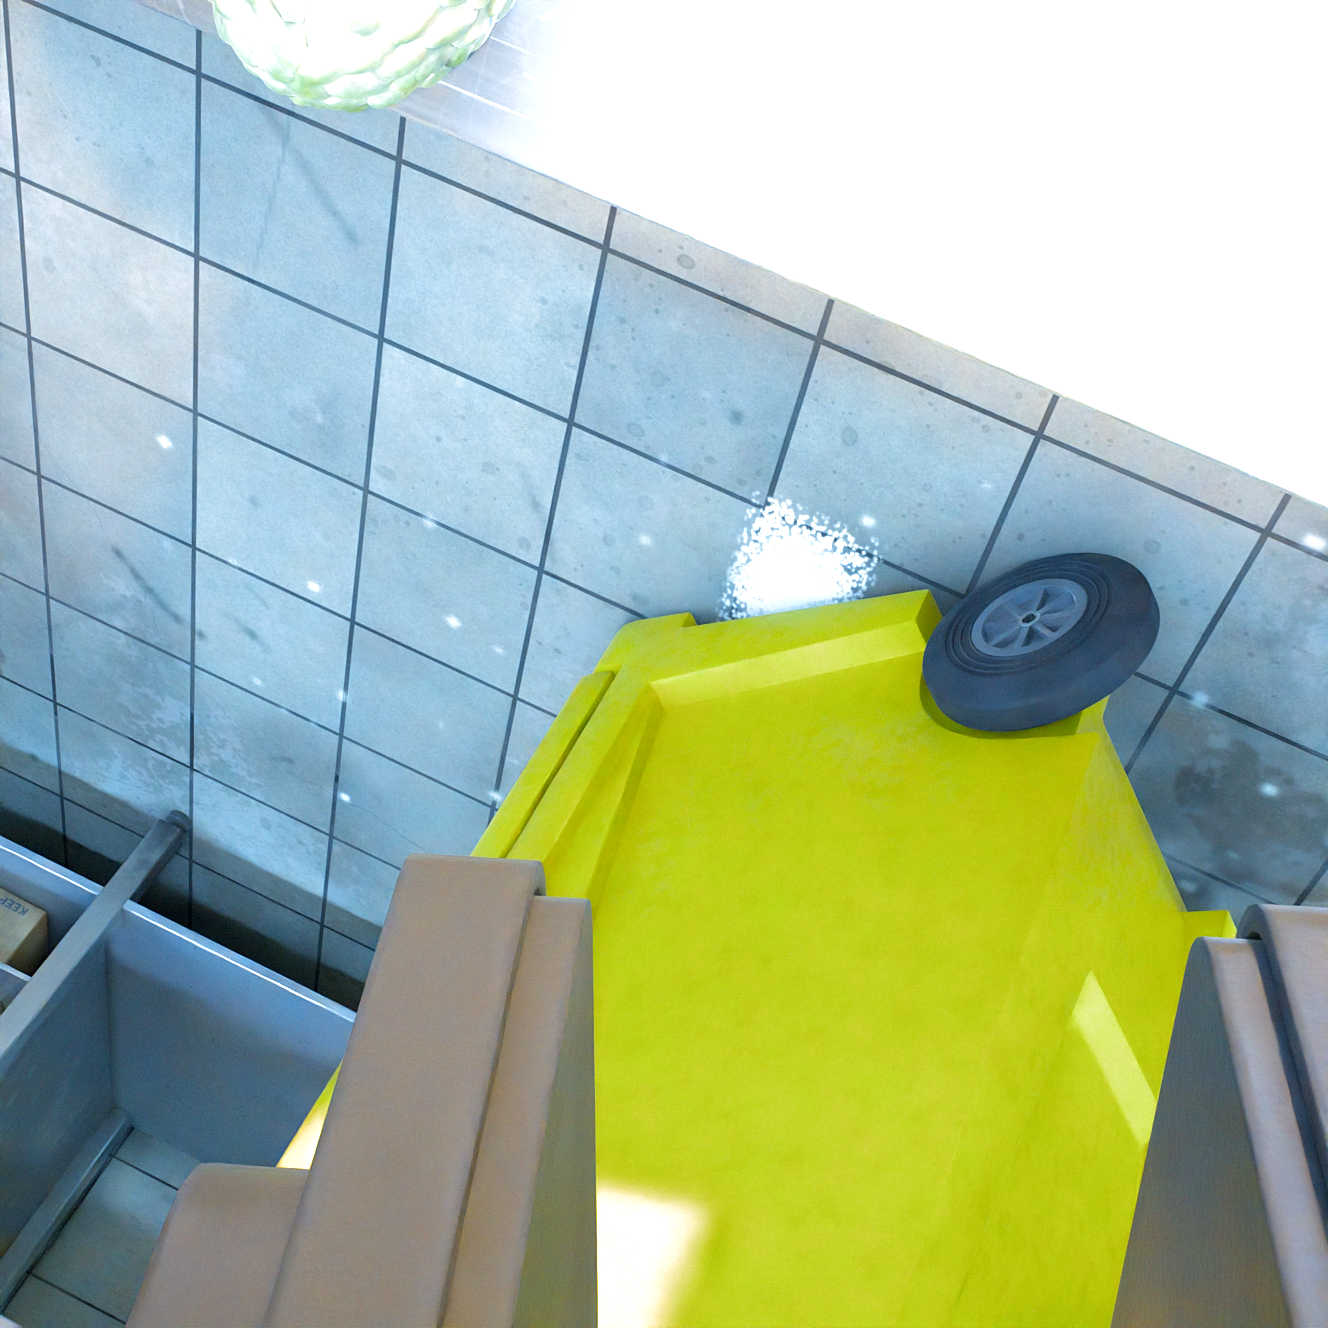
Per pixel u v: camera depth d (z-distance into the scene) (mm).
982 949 1388
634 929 1597
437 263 1758
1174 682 1734
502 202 1684
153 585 2244
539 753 1824
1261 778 1767
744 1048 1421
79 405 2087
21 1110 2488
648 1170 1367
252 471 2045
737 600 1885
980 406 1624
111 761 2529
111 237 1902
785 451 1739
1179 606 1677
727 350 1691
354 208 1754
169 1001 2549
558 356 1773
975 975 1370
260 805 2456
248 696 2312
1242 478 1568
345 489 2005
